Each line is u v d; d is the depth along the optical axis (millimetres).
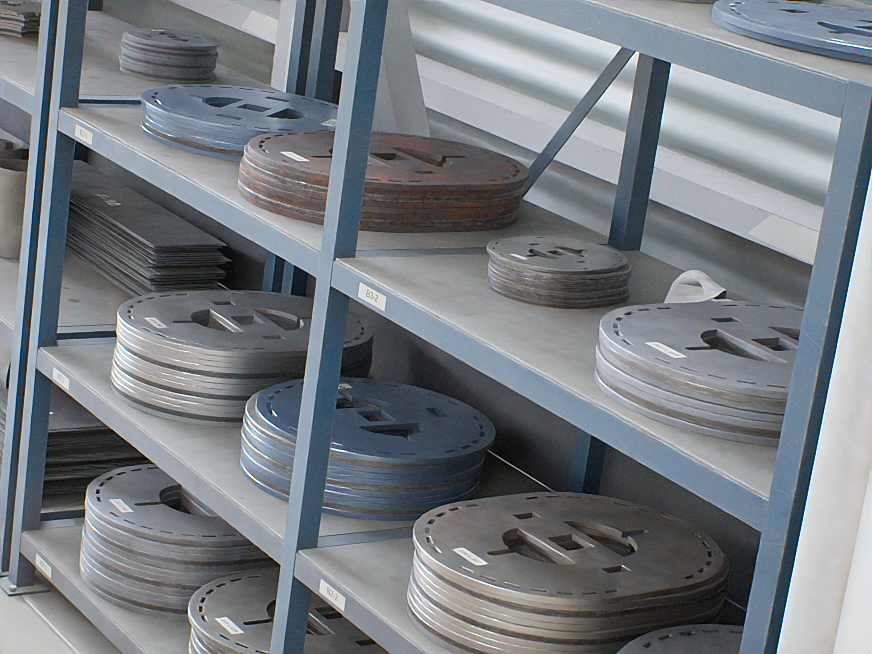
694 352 2759
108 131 3930
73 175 5086
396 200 3457
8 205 4770
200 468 3687
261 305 4185
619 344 2747
